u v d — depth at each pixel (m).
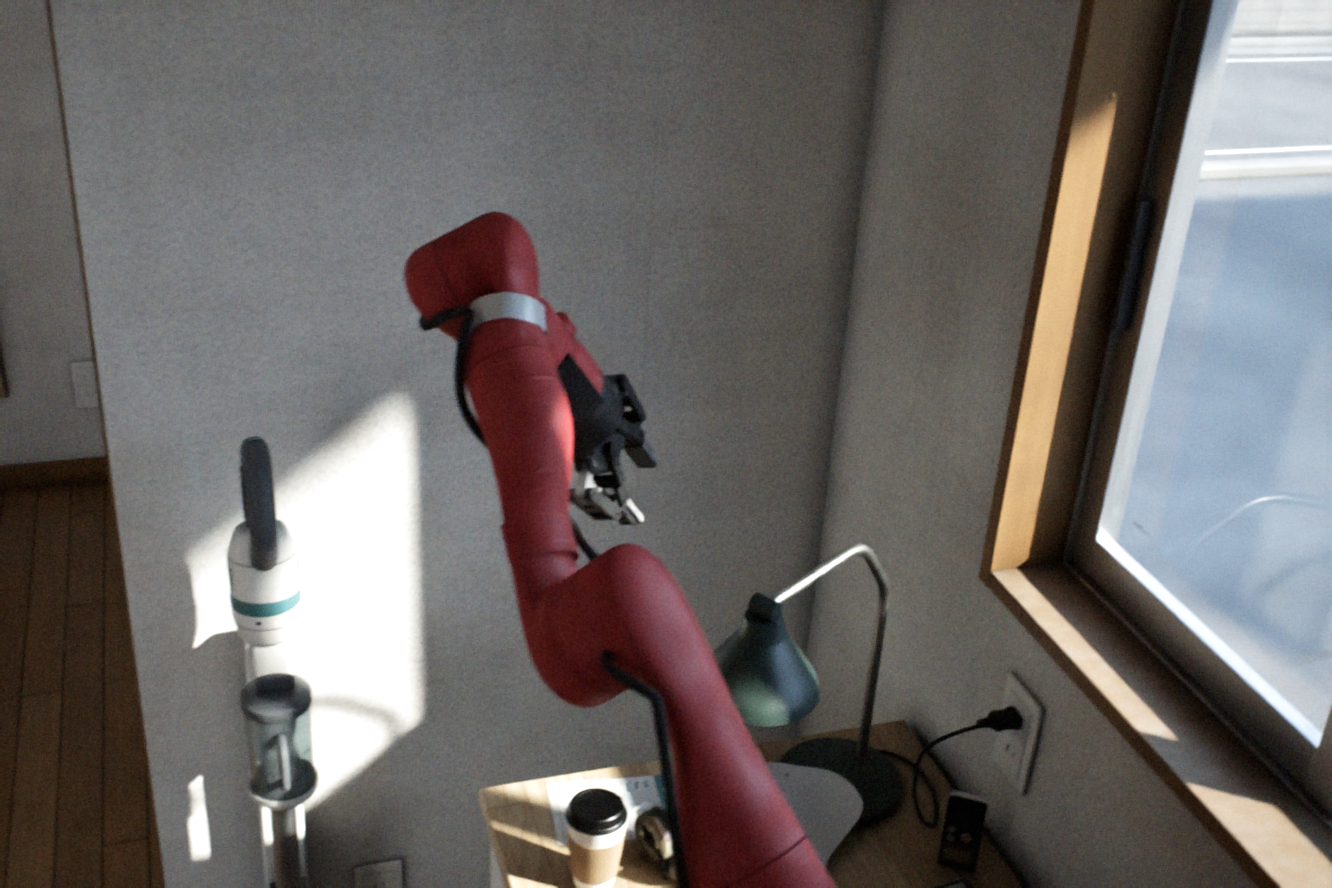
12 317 3.508
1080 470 1.666
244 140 1.666
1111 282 1.561
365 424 1.869
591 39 1.735
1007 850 1.738
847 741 1.869
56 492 3.688
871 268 1.932
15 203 3.394
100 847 2.636
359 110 1.690
